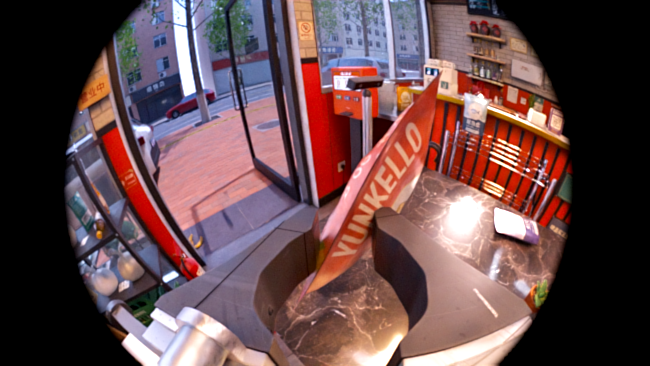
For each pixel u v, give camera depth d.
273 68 1.260
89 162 1.418
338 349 0.303
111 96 0.509
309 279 0.093
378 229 0.081
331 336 0.331
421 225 0.561
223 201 2.095
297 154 1.648
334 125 1.585
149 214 0.870
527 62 1.131
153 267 0.755
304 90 1.275
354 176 0.105
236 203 2.043
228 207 1.996
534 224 0.369
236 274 0.057
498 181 0.820
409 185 0.116
